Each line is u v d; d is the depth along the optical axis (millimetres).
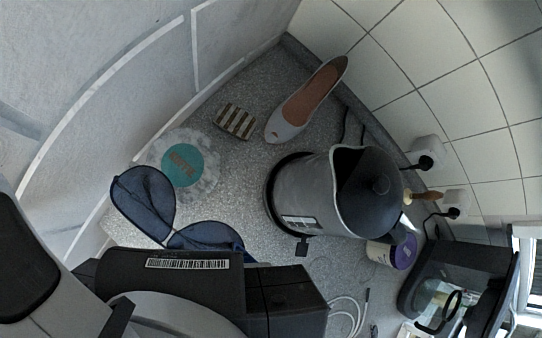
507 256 265
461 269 383
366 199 224
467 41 189
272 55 464
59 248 218
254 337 65
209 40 241
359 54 371
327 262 444
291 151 448
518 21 93
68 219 212
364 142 511
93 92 136
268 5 273
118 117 198
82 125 148
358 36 337
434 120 355
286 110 448
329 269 444
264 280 90
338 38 371
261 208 416
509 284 219
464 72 232
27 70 59
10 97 56
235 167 410
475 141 301
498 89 195
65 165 154
